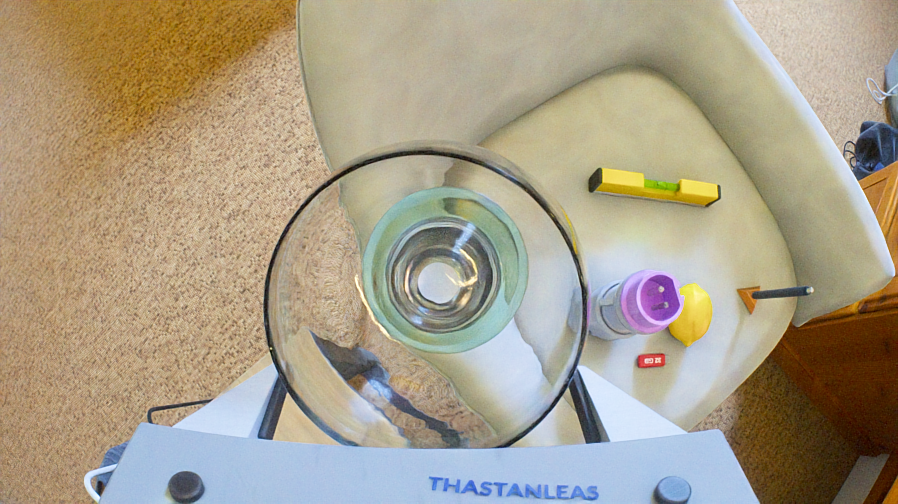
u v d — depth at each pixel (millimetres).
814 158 549
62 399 966
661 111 653
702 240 613
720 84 613
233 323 1036
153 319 1027
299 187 1108
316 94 422
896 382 723
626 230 610
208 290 1048
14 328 993
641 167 631
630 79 663
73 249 1050
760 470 1002
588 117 645
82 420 959
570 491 75
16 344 984
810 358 943
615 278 597
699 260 607
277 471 76
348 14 369
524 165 626
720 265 607
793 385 1051
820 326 838
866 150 1160
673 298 438
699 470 76
